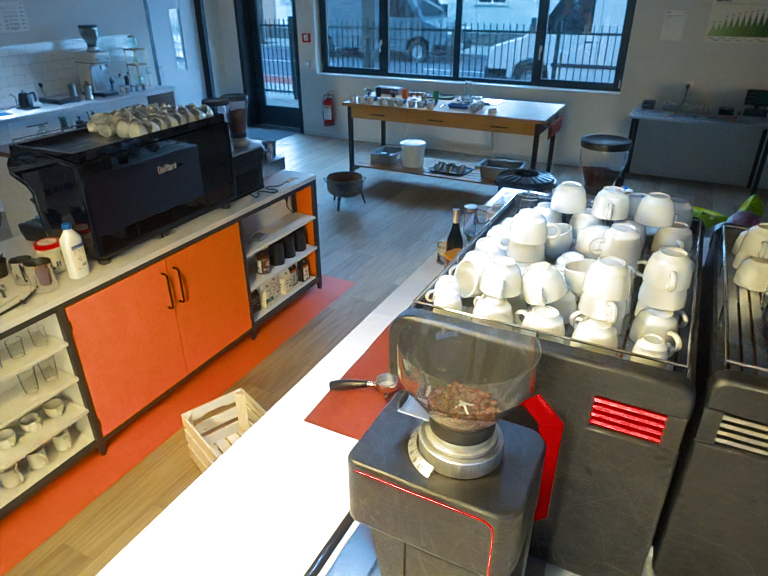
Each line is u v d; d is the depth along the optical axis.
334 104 8.656
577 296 1.204
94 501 2.638
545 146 7.478
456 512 0.852
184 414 2.758
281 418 1.780
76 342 2.612
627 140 2.137
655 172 6.990
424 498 0.870
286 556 1.350
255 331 3.818
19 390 2.576
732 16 6.030
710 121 5.977
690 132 6.654
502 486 0.869
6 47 6.313
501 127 5.570
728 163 6.607
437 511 0.871
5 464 2.437
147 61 7.960
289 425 1.752
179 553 1.359
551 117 5.585
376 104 6.148
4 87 6.382
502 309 1.129
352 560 1.221
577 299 1.260
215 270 3.343
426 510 0.881
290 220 4.107
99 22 7.214
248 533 1.408
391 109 6.037
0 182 4.878
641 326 1.100
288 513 1.460
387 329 2.225
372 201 6.254
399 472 0.895
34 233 2.866
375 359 2.050
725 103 6.381
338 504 1.484
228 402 2.907
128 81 7.441
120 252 2.900
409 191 6.546
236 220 3.414
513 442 0.952
